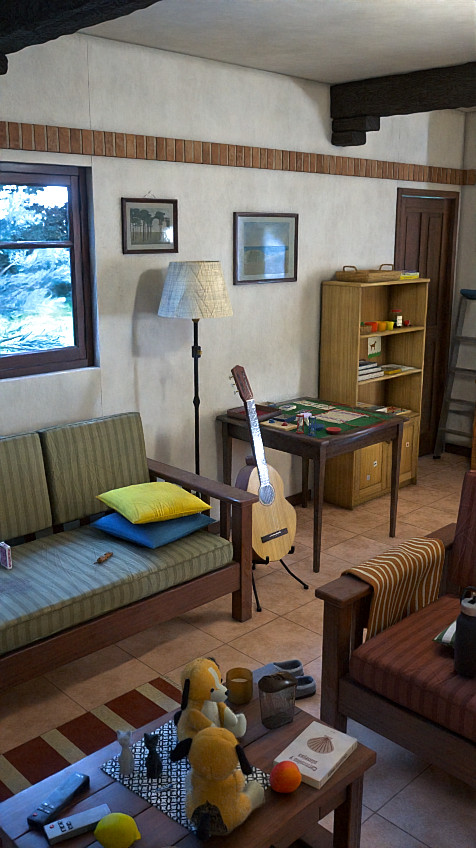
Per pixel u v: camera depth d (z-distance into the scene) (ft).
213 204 13.528
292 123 14.539
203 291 12.070
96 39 11.382
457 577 9.392
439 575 9.369
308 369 16.123
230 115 13.443
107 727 9.110
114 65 11.670
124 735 6.253
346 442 13.271
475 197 18.804
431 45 11.860
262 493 12.204
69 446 11.384
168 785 6.121
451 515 16.016
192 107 12.837
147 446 13.439
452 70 13.246
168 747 6.634
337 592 8.263
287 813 5.897
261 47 12.055
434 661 7.966
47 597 9.354
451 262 19.244
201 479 11.995
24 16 8.305
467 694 7.430
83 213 11.933
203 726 6.388
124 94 11.882
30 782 8.187
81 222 11.937
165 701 9.625
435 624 8.716
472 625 7.486
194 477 12.091
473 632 7.490
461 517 9.352
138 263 12.627
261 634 11.285
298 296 15.508
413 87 13.809
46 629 9.184
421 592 9.235
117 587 9.859
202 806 5.584
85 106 11.452
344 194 15.955
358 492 16.353
